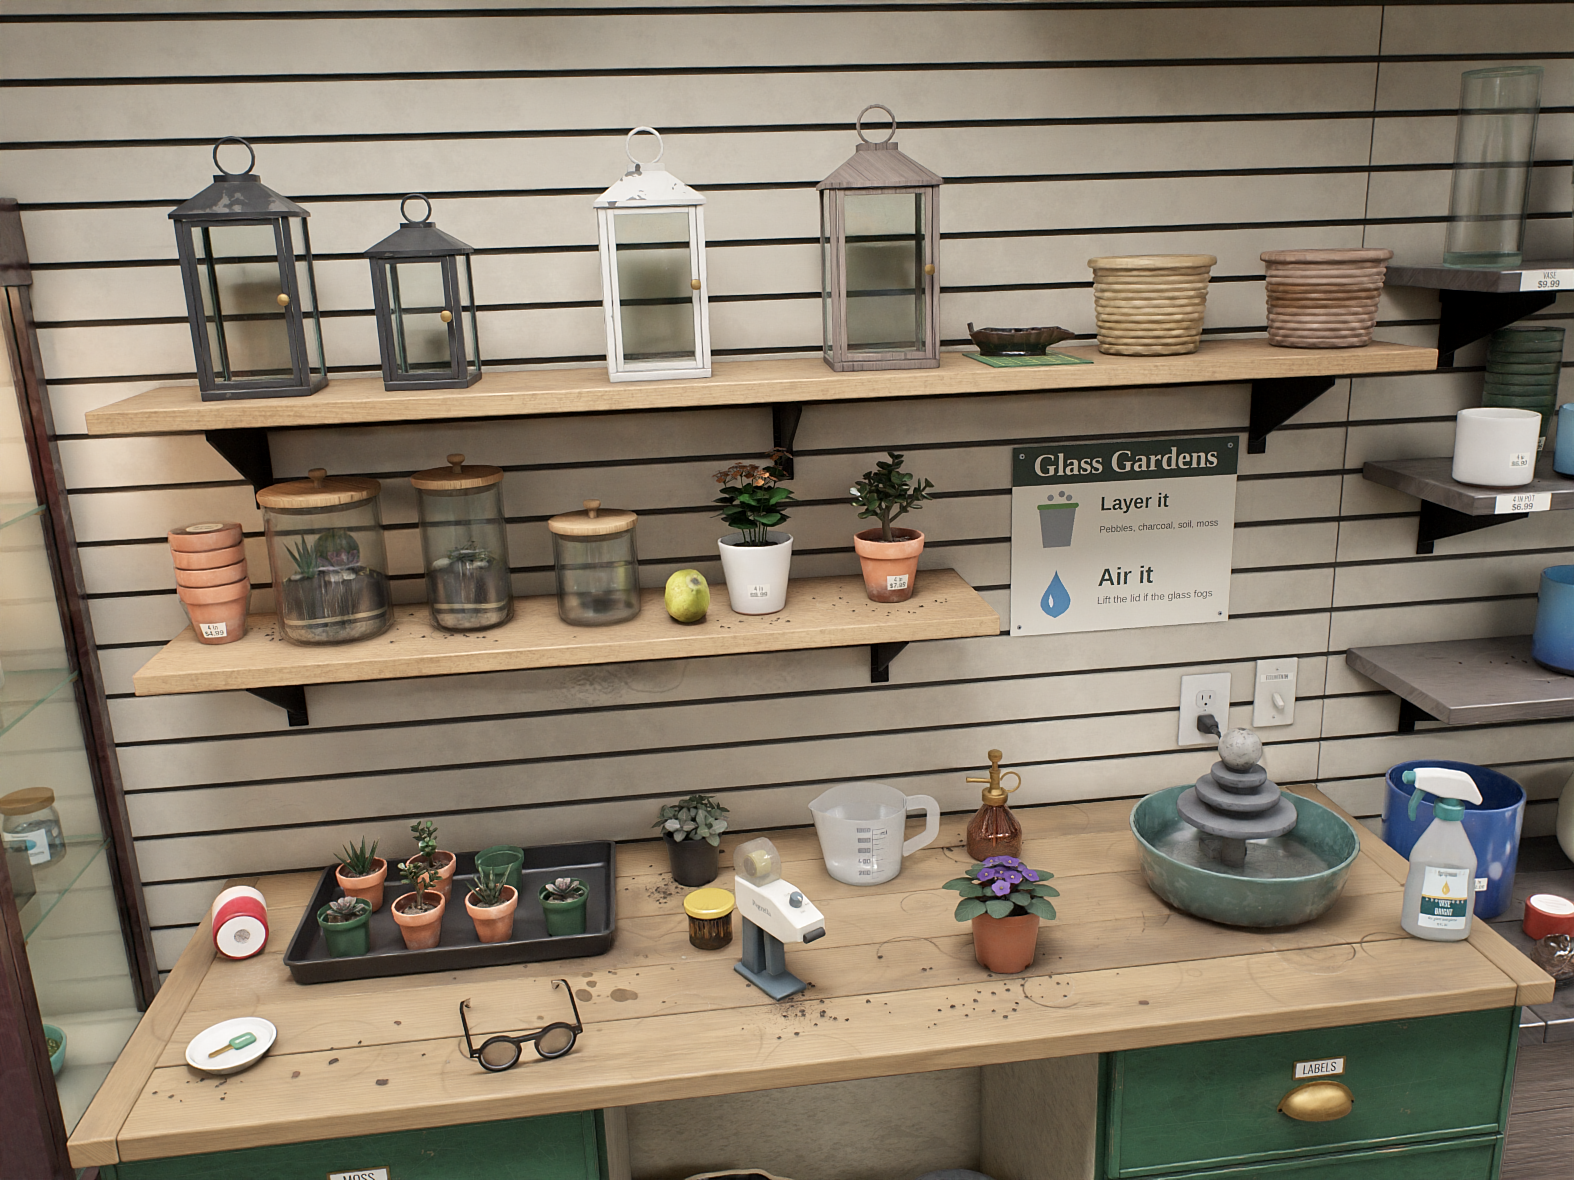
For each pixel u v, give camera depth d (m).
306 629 1.698
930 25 1.780
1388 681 2.007
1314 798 2.125
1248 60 1.857
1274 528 2.050
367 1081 1.490
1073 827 2.051
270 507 1.674
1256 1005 1.579
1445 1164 1.700
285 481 1.837
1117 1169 1.627
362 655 1.665
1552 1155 1.852
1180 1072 1.604
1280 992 1.603
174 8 1.654
